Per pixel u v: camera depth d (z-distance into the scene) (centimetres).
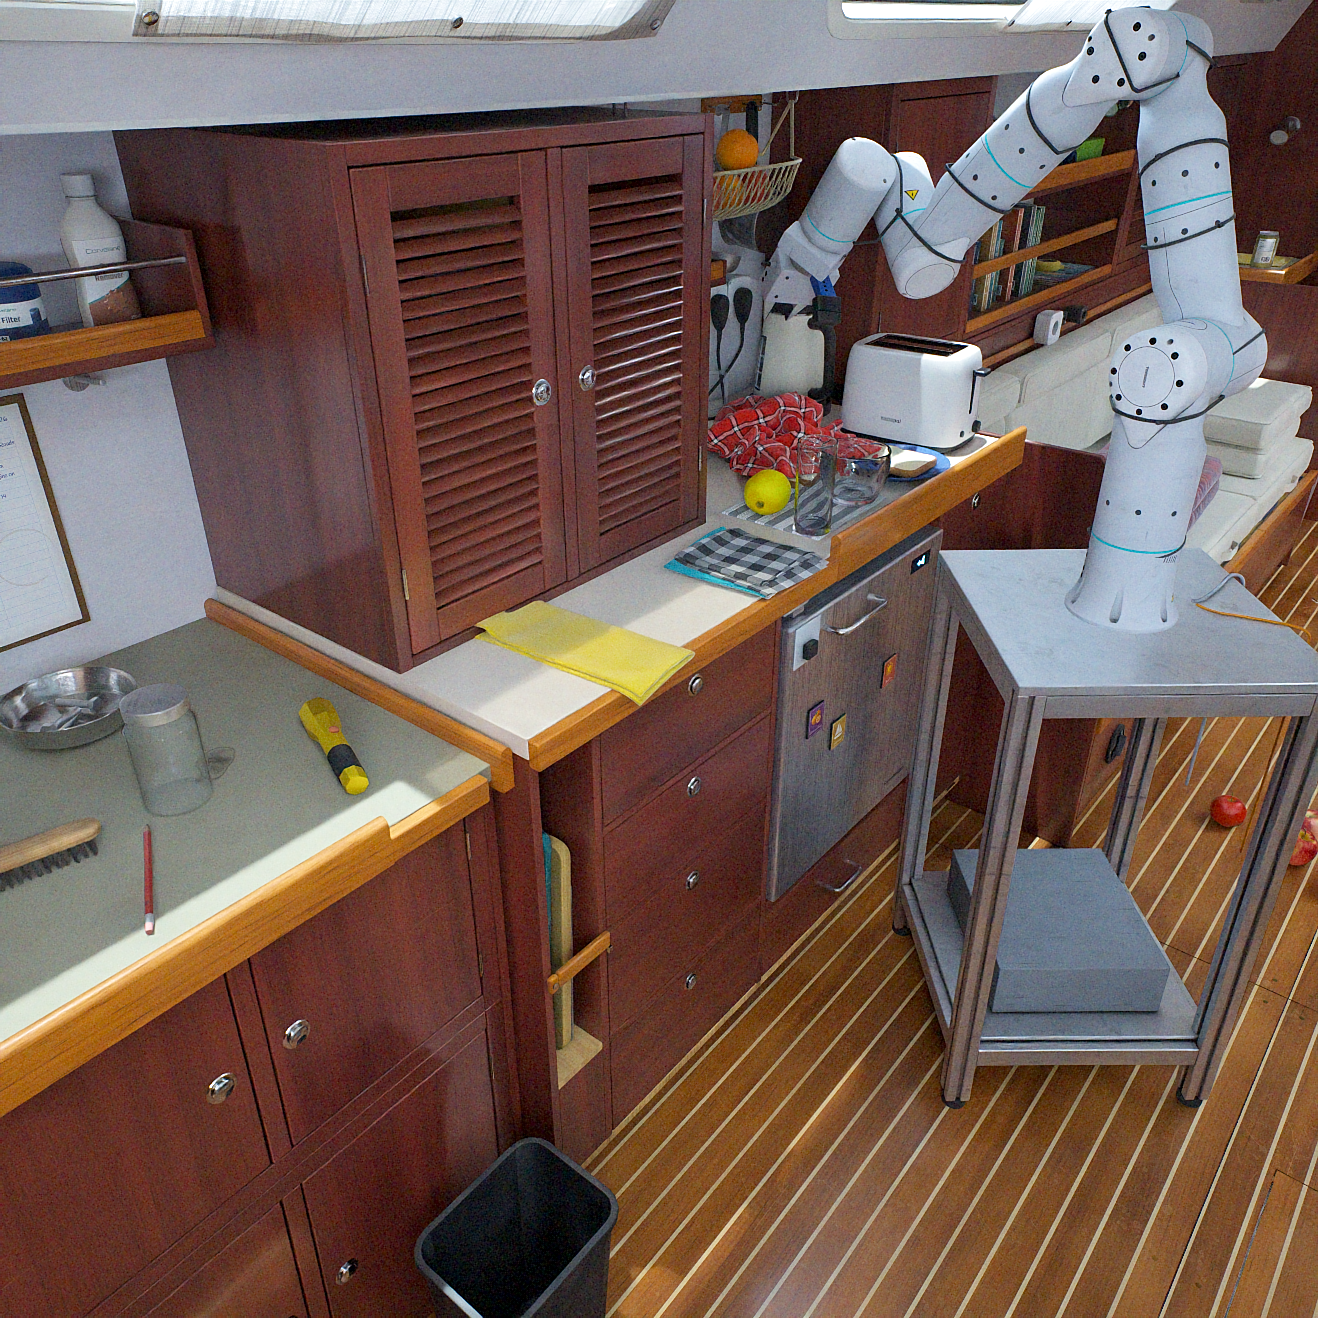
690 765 157.2
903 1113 188.3
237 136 117.5
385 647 138.2
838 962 218.4
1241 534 307.2
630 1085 173.1
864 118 216.5
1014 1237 169.5
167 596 156.0
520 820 133.3
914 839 212.7
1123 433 153.0
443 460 134.6
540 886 137.2
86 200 123.1
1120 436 153.7
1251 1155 182.3
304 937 116.7
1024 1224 171.4
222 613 158.0
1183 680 149.6
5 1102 91.4
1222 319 149.0
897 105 213.5
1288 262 381.7
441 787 124.7
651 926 162.7
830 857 209.5
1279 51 370.6
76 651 148.3
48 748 129.3
